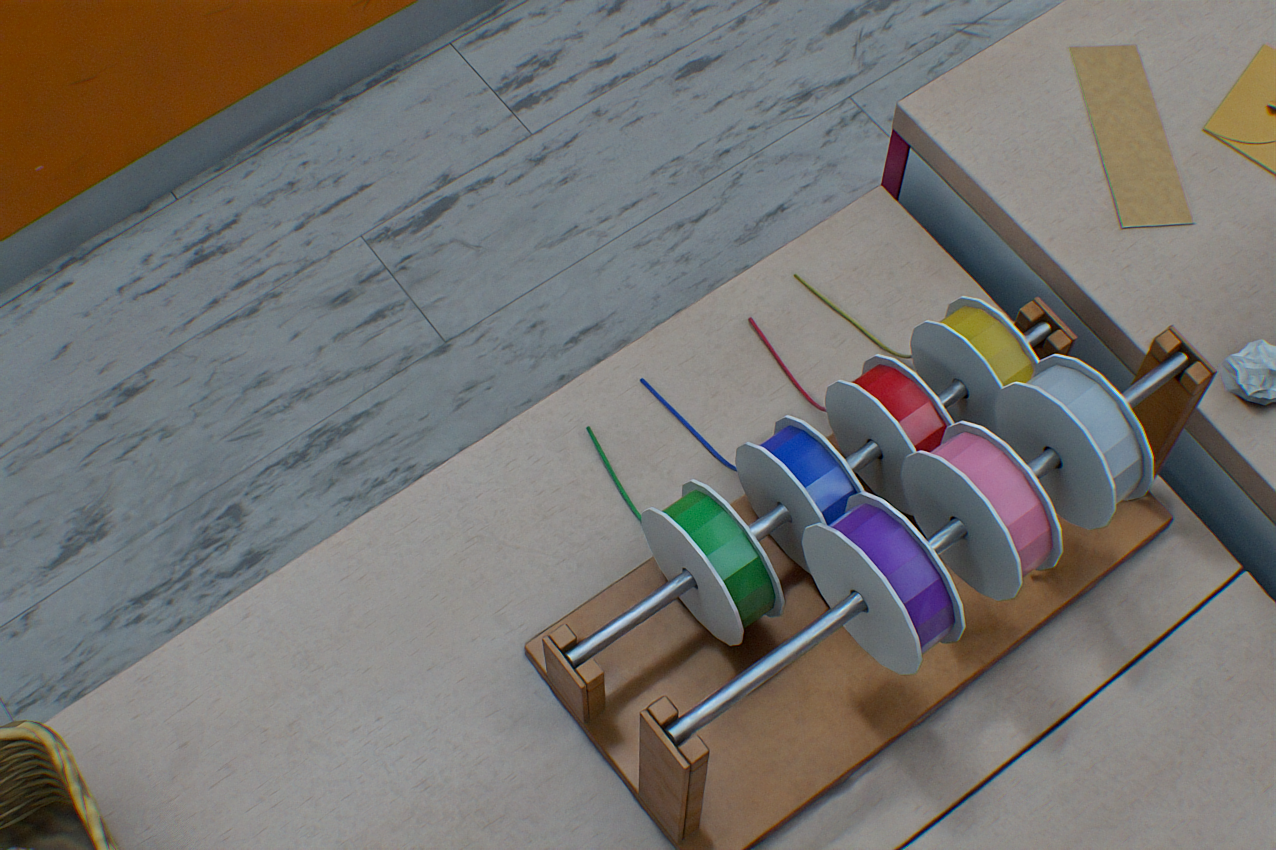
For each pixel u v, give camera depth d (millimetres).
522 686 991
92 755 966
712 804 945
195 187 2180
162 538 1955
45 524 1961
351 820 953
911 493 902
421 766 968
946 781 966
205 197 2173
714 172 2195
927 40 2302
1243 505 1035
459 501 1044
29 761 901
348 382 2051
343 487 1987
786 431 965
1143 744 976
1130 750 974
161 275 2119
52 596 1919
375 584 1019
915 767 970
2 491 1979
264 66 2101
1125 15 1164
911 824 955
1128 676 995
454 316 2094
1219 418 1018
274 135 2219
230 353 2068
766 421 1071
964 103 1125
